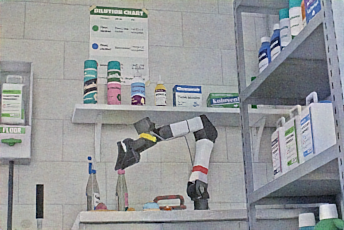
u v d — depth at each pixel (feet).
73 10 10.961
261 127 11.011
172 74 11.204
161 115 10.347
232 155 11.106
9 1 10.625
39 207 8.067
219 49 11.652
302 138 7.563
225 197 10.830
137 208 10.284
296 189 8.554
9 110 9.652
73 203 9.969
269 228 9.117
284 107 11.255
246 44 11.863
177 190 10.596
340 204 9.147
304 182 8.112
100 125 10.122
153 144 9.073
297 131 7.743
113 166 10.367
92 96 10.026
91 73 10.133
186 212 8.665
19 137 9.527
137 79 10.368
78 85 10.587
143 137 9.015
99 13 11.095
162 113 10.250
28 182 9.834
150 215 8.490
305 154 7.463
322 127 7.302
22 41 10.493
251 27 12.008
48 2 10.853
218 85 11.427
